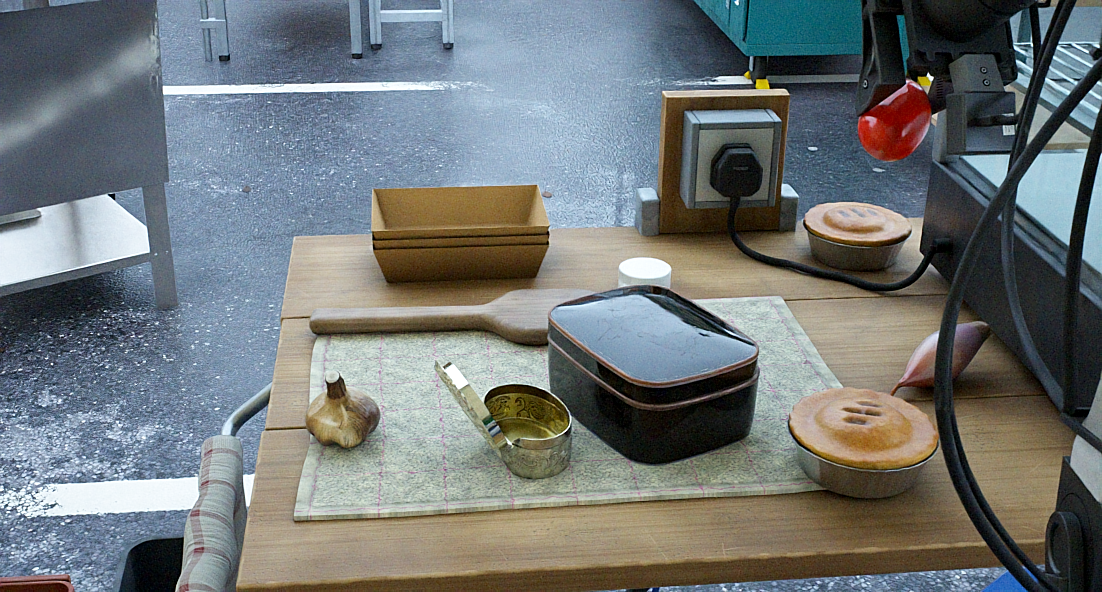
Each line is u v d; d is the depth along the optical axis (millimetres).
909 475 944
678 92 1366
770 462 993
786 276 1318
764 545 906
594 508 944
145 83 2694
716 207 1361
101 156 2709
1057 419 1067
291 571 873
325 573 871
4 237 2936
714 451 1006
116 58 2633
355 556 888
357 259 1342
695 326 1028
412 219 1365
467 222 1371
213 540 1013
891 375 1132
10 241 2916
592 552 896
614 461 992
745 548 903
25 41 2511
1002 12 896
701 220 1413
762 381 1108
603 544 905
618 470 981
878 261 1325
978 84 915
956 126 917
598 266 1334
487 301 1255
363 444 1009
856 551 903
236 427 1179
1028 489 974
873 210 1354
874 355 1165
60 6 2520
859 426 951
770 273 1324
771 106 1368
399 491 952
